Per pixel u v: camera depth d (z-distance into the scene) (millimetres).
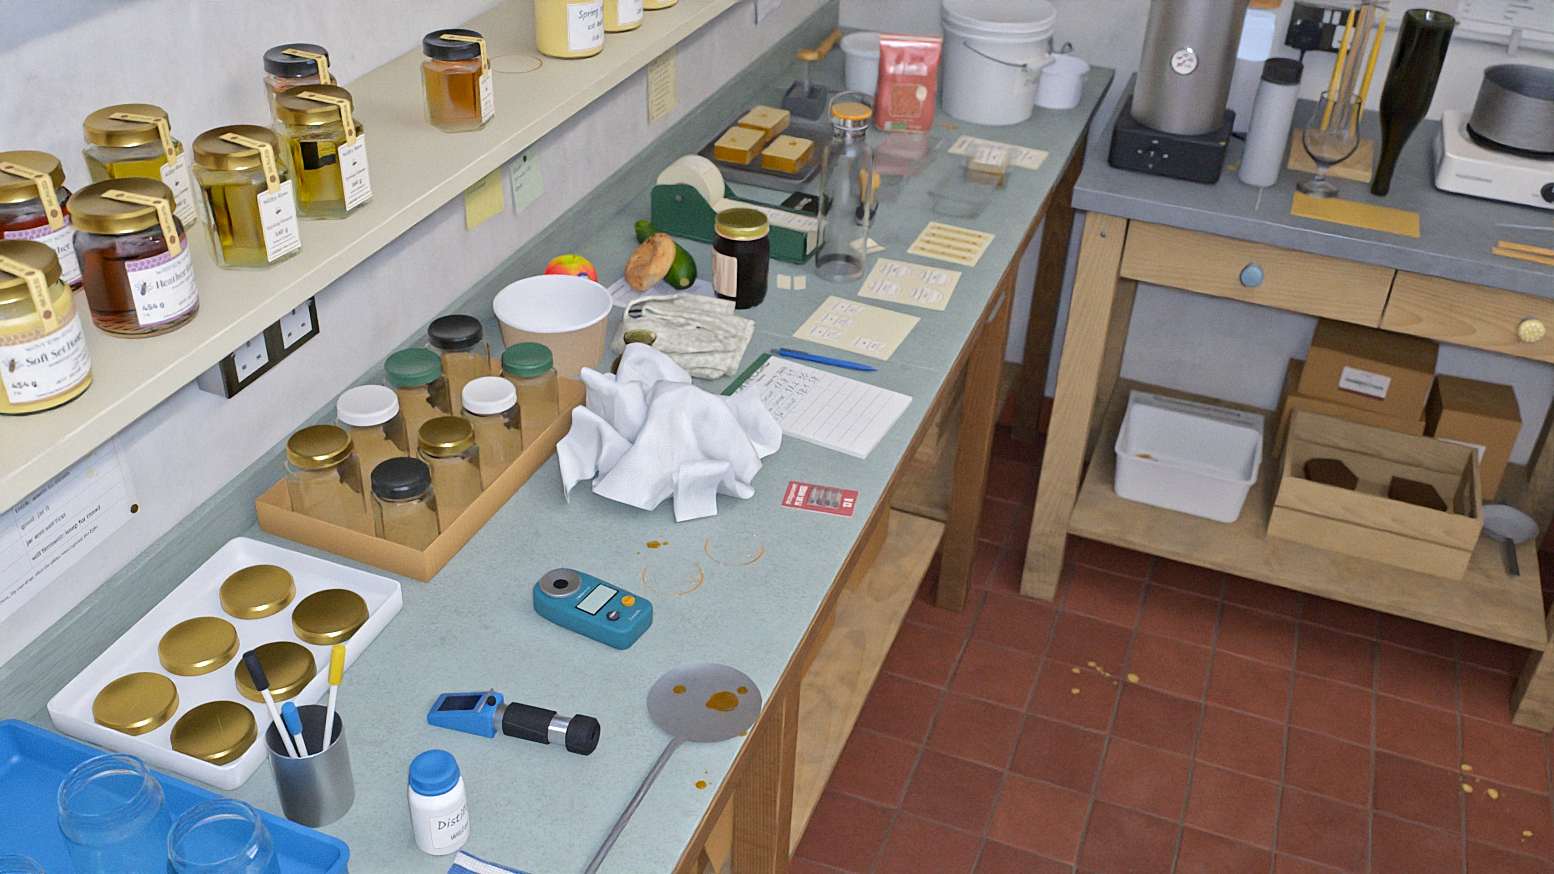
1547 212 2339
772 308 1946
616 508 1548
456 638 1362
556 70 1547
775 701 1325
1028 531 3037
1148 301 3103
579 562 1467
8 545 1199
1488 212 2328
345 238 1182
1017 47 2473
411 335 1726
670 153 2324
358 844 1150
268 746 1122
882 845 2310
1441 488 2825
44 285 908
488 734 1249
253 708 1267
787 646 1372
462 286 1826
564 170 2020
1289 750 2521
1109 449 2954
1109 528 2722
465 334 1646
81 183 1189
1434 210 2325
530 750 1244
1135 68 2852
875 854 2290
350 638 1348
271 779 1204
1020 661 2691
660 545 1496
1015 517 3082
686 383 1570
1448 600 2578
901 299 1981
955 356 1856
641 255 1978
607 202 2139
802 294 1984
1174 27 2277
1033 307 3139
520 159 1885
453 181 1301
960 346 1879
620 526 1521
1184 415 2874
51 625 1273
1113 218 2377
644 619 1366
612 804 1197
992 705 2588
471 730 1252
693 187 2068
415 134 1378
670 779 1223
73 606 1294
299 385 1544
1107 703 2604
